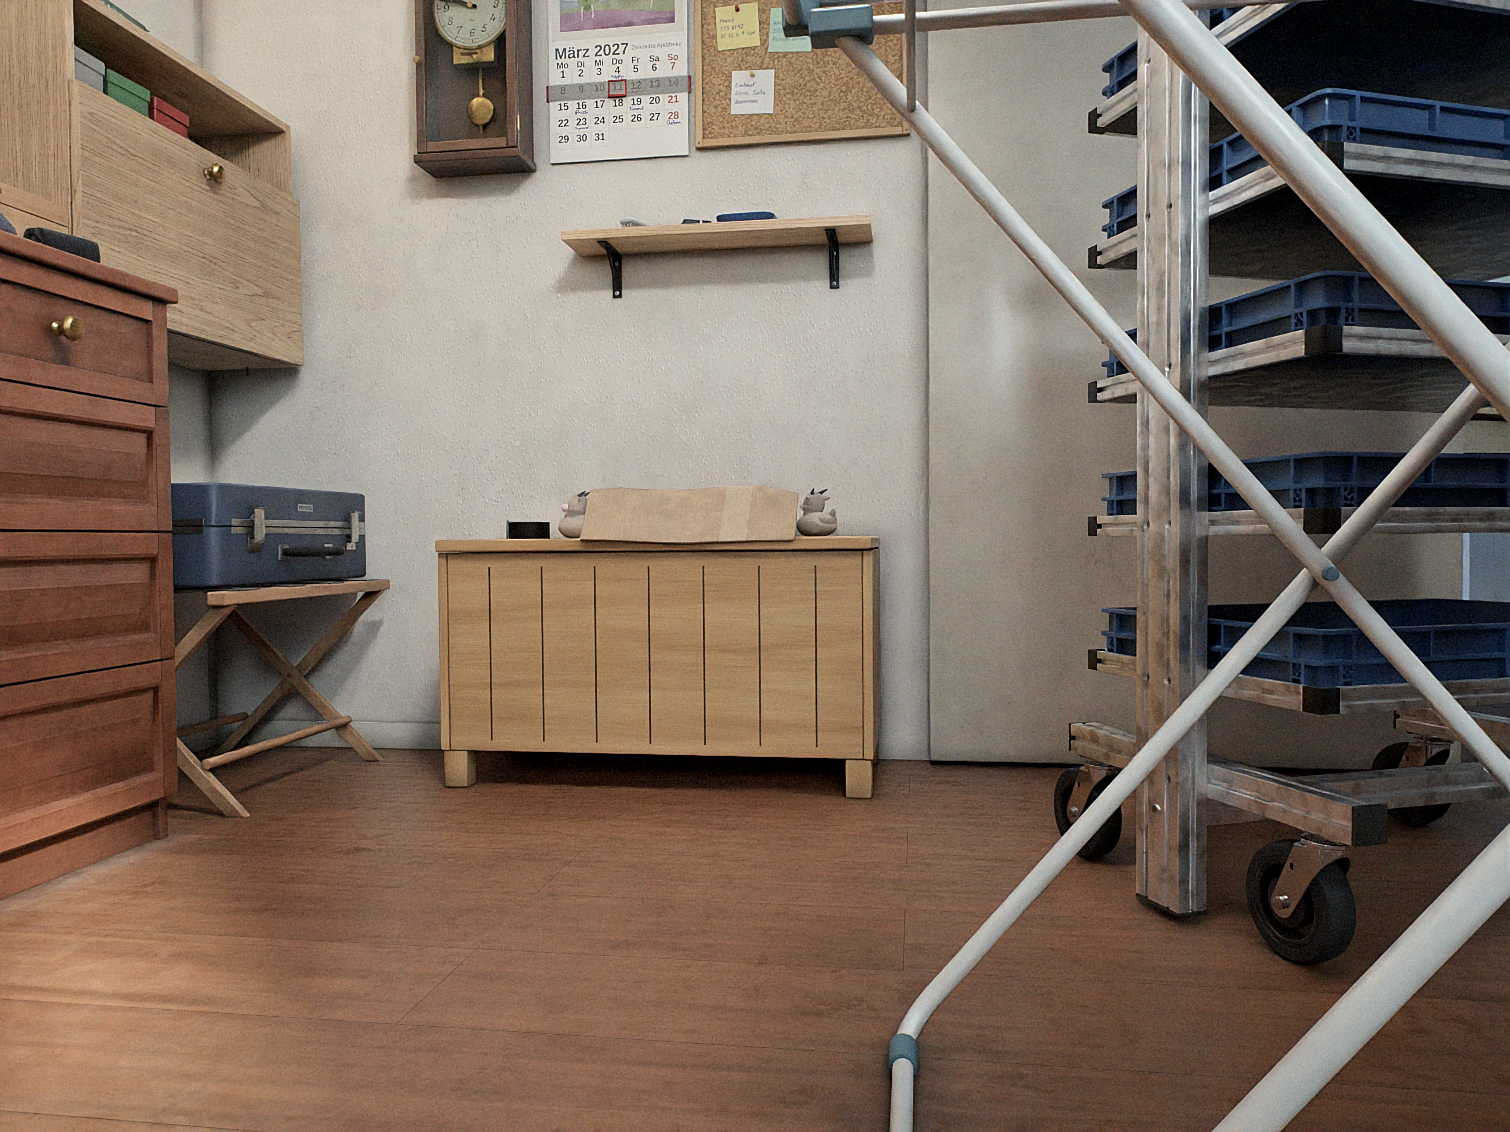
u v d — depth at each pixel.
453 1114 0.862
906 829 1.694
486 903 1.364
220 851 1.604
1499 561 4.236
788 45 2.210
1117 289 2.089
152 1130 0.842
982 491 2.139
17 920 1.316
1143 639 1.316
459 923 1.293
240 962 1.179
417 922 1.298
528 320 2.324
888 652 2.228
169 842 1.655
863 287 2.214
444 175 2.326
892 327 2.207
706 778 2.067
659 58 2.256
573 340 2.310
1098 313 0.906
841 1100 0.879
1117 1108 0.863
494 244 2.330
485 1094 0.893
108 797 1.535
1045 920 1.287
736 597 1.915
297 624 2.426
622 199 2.285
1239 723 2.078
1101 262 1.458
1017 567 2.133
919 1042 0.979
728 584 1.917
